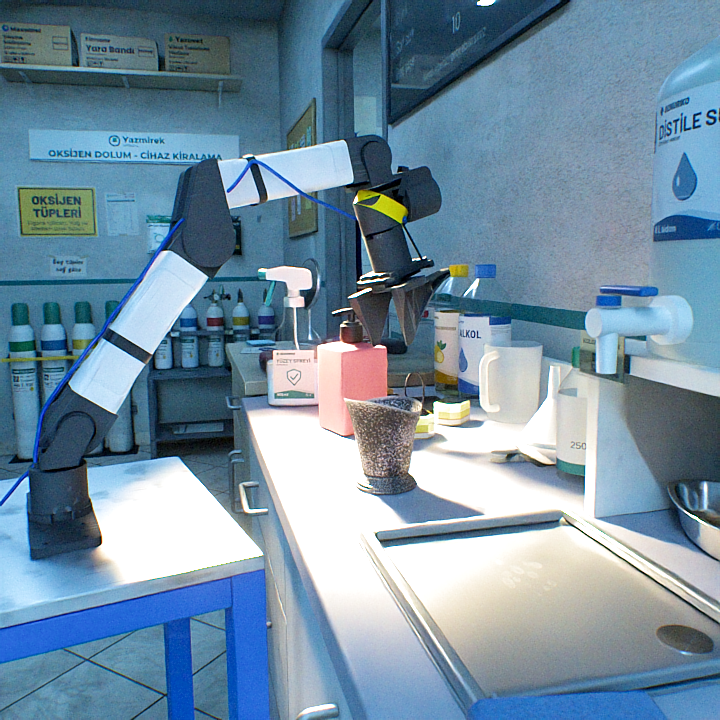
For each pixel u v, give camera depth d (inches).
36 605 23.32
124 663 75.23
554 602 19.13
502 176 51.15
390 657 16.83
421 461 33.33
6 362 156.72
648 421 25.77
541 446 35.39
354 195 115.56
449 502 27.61
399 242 36.35
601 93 38.71
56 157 153.91
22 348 150.93
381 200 35.65
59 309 154.06
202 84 154.45
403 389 52.20
